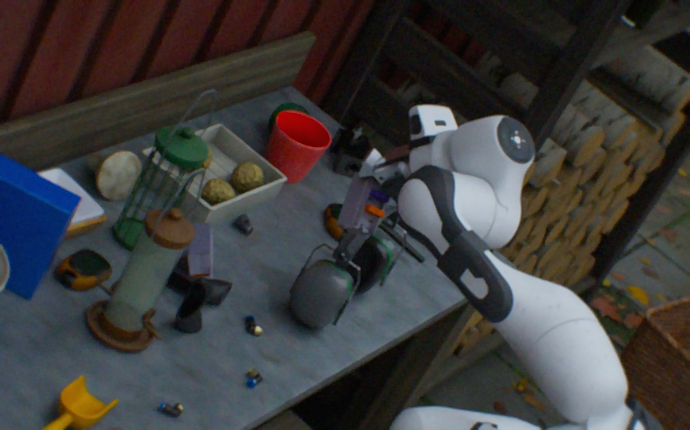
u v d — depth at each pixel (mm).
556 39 3727
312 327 3024
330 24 3674
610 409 2352
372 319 3140
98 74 3058
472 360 4530
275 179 3296
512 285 2408
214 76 3343
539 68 3624
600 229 4826
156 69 3211
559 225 4475
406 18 3774
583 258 4917
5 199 2711
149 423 2689
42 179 2735
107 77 3090
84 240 2965
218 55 3365
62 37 2887
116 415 2672
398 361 3961
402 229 3122
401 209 2519
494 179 2549
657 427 2393
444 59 3734
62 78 2973
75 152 3113
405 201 2511
